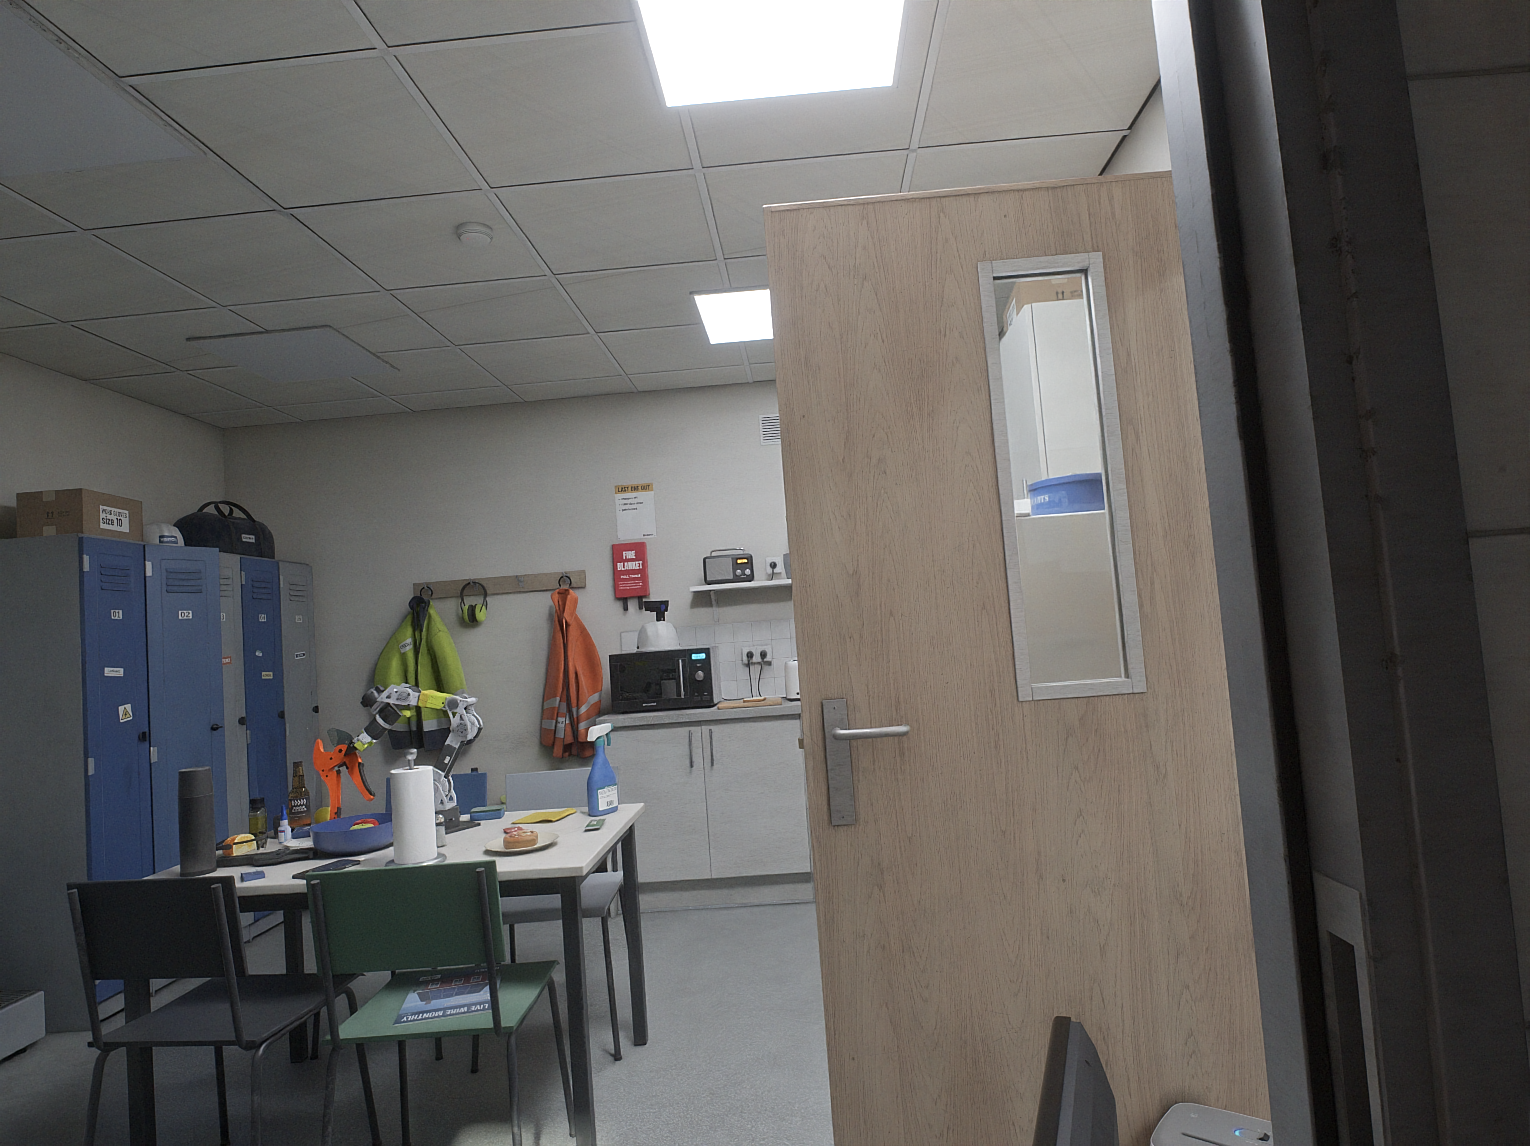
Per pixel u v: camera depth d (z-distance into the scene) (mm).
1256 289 500
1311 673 475
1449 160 466
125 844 3271
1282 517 492
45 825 3122
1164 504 1618
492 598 4680
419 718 4558
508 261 3024
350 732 4666
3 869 3118
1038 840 1590
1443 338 460
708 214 2792
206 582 3689
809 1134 2137
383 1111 2389
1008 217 1664
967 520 1631
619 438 4707
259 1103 1841
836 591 1633
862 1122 1572
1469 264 462
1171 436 1626
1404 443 445
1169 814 1584
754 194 2691
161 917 1853
